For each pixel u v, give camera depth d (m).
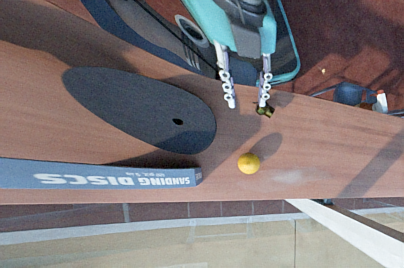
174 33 0.629
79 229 1.135
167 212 1.222
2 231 1.102
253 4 0.276
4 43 0.471
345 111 0.779
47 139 0.480
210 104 0.554
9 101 0.472
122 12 0.643
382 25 1.970
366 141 0.845
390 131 0.901
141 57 0.503
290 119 0.682
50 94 0.478
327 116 0.746
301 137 0.709
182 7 1.291
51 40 0.479
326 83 1.782
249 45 0.289
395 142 0.924
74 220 1.129
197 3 0.271
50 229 1.119
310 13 1.608
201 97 0.542
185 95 0.491
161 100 0.477
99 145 0.492
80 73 0.451
